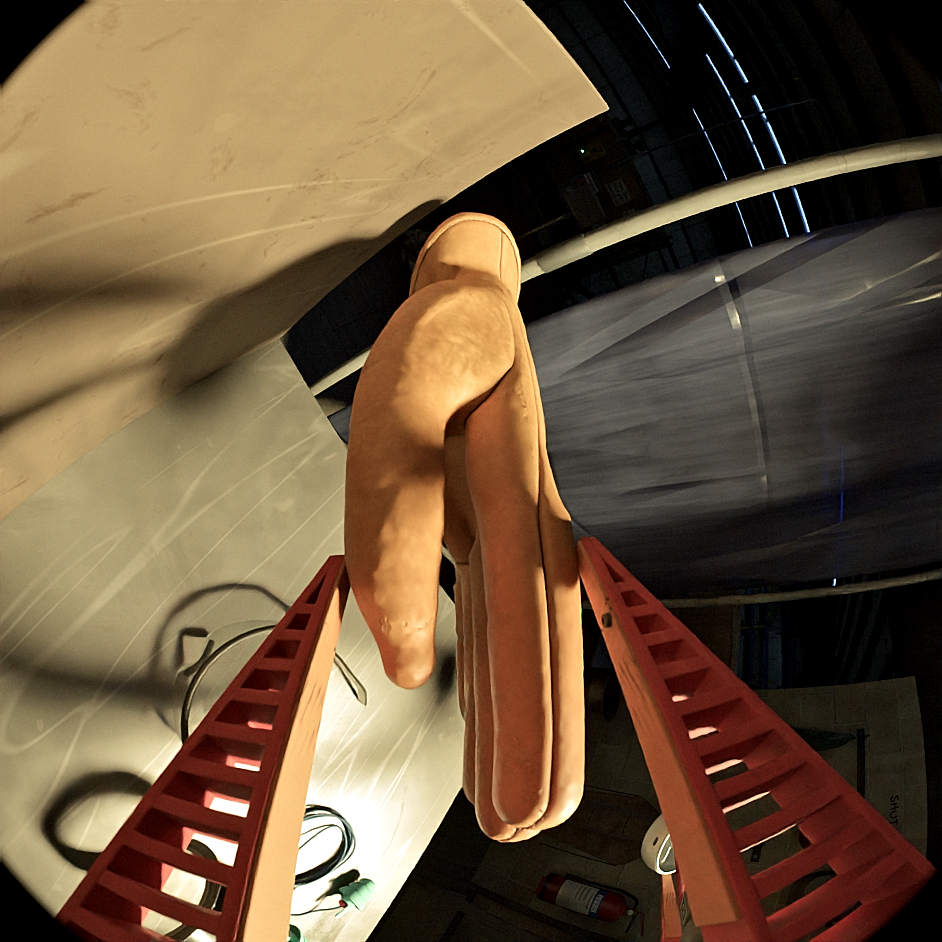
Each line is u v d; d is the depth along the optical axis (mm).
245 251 113
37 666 129
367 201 133
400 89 67
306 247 146
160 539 216
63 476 167
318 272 194
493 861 1435
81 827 109
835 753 1053
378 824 289
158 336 126
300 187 93
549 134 138
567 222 2905
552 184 2751
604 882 1135
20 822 77
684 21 4014
